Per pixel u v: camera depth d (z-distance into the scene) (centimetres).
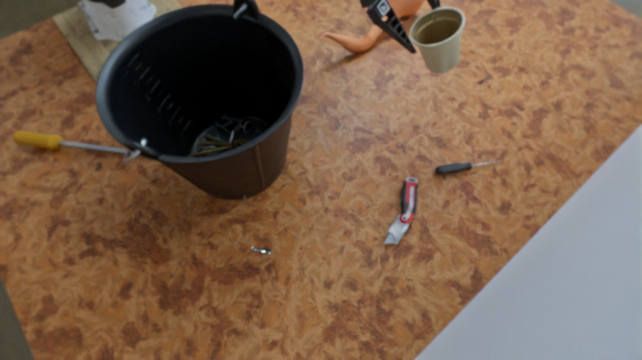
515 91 85.6
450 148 78.3
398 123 81.2
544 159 77.1
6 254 67.0
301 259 67.0
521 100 84.4
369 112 82.6
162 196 72.6
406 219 68.5
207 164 49.8
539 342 31.7
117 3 83.6
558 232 57.8
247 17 59.5
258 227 69.8
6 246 67.7
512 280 54.7
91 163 76.0
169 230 69.4
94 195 72.6
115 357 59.3
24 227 69.5
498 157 77.3
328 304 63.4
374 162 76.6
